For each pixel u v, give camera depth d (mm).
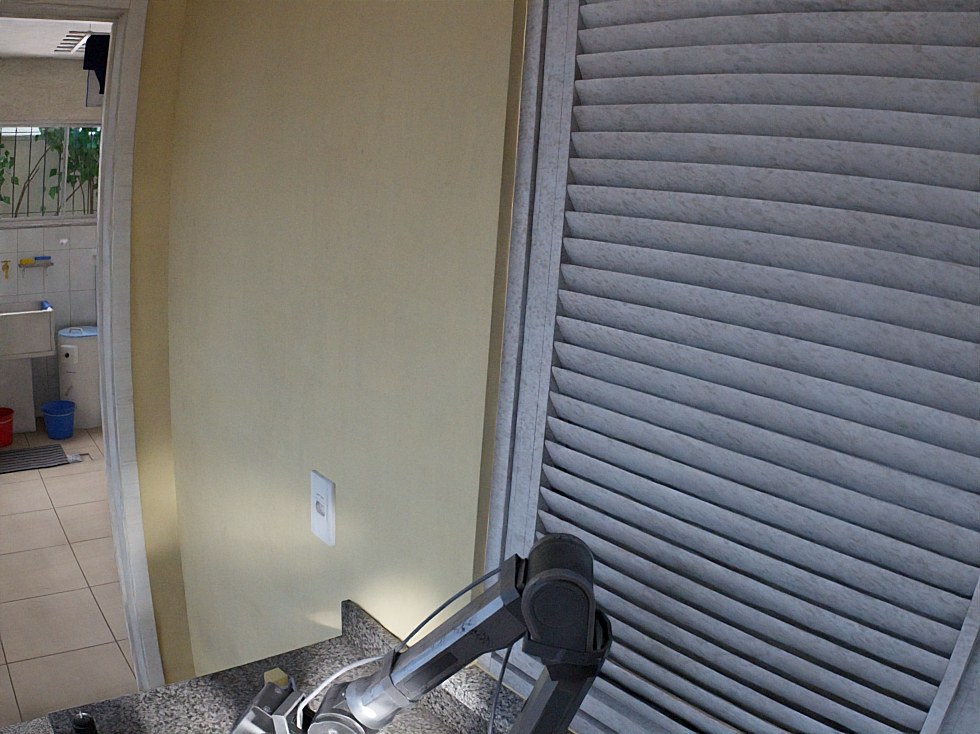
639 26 721
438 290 973
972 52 468
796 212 620
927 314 540
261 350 1423
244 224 1443
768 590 671
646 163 738
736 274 679
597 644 626
